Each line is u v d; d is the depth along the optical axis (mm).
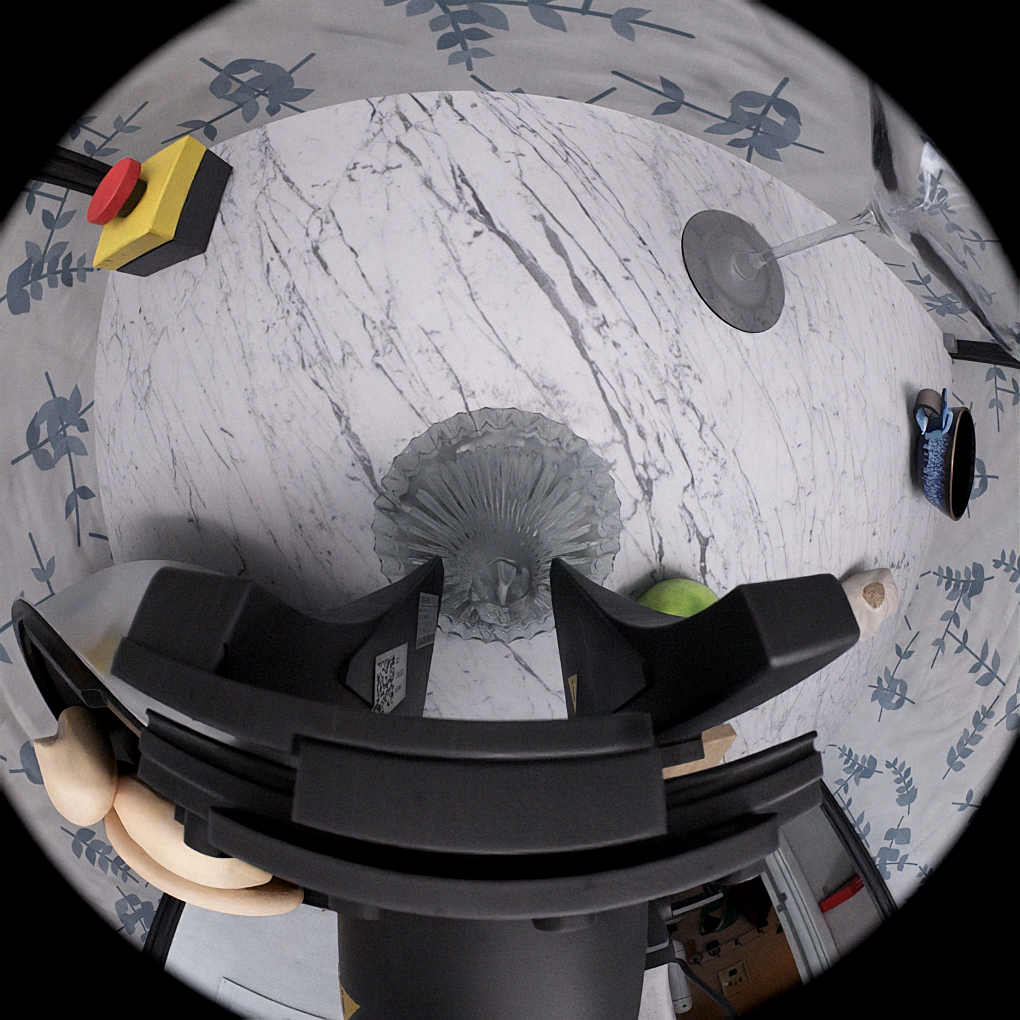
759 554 189
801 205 121
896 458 173
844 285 137
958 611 138
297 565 183
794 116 52
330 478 171
